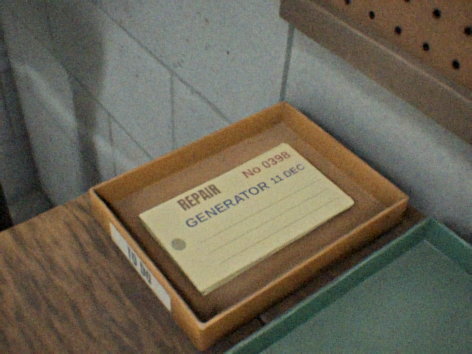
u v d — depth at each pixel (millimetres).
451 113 407
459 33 388
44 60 1201
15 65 1402
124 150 1036
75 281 431
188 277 424
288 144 540
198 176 505
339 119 544
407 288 434
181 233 450
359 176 501
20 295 421
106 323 408
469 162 444
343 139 550
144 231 460
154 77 821
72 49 1042
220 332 394
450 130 413
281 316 384
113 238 451
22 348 392
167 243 443
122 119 984
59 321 407
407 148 490
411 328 411
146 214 462
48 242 455
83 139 1203
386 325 411
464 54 392
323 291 400
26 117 1523
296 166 509
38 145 1541
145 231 460
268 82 610
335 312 417
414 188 502
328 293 407
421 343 403
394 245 434
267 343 390
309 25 486
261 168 505
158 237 446
